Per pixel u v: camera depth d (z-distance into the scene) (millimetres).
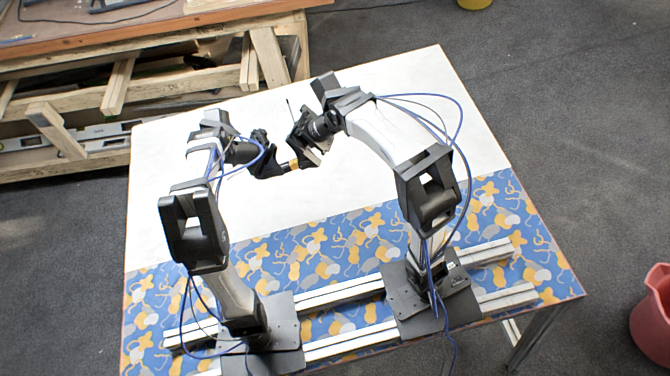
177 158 1508
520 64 2627
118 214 2425
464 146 1365
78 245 2346
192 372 1098
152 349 1146
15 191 2632
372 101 856
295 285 1189
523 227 1189
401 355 1808
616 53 2567
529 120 2385
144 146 1562
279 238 1277
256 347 1035
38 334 2090
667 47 2537
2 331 2126
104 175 2602
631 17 2715
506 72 2606
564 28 2745
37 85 2672
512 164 2245
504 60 2664
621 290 1828
